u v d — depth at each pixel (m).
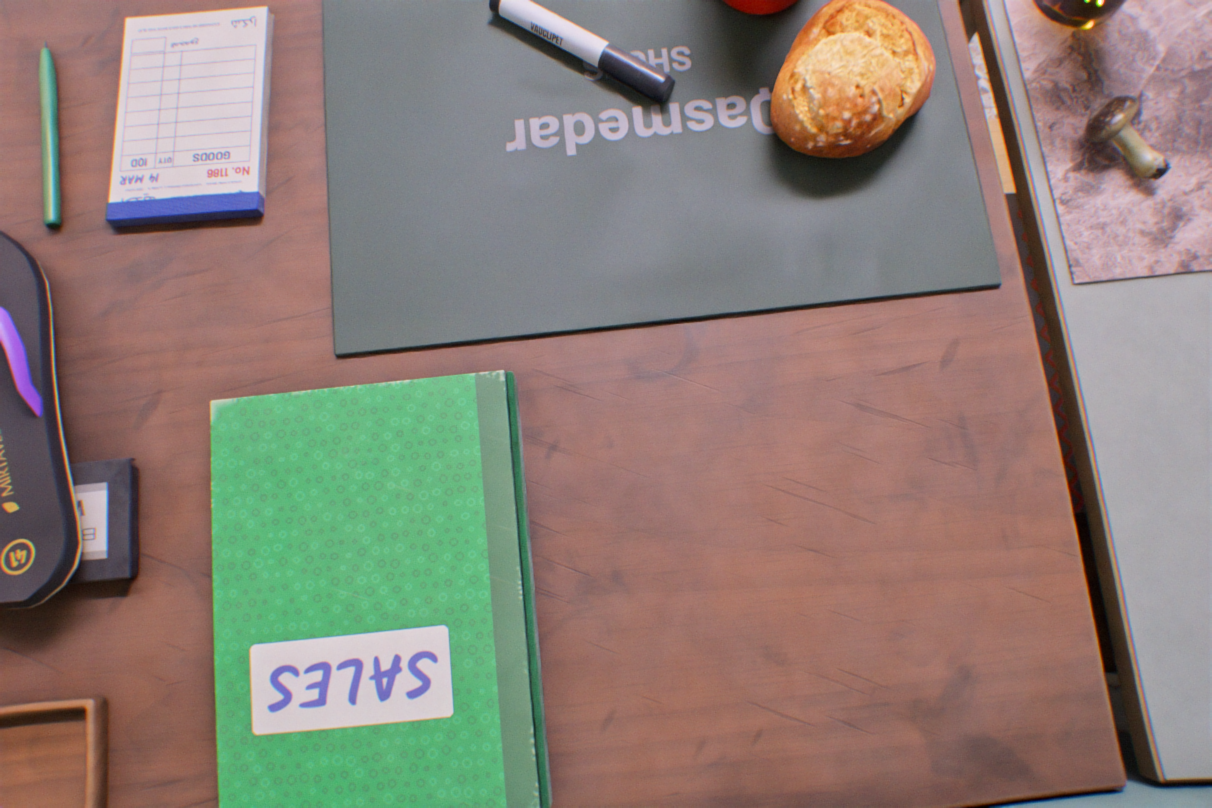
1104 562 0.504
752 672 0.488
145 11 0.590
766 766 0.477
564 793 0.477
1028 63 0.560
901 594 0.494
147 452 0.524
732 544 0.503
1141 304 0.526
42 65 0.572
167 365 0.536
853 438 0.514
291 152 0.564
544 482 0.514
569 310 0.531
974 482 0.506
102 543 0.498
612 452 0.516
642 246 0.539
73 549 0.483
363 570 0.482
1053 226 0.538
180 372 0.534
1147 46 0.560
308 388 0.530
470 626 0.474
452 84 0.566
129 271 0.550
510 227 0.544
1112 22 0.565
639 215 0.543
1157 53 0.559
